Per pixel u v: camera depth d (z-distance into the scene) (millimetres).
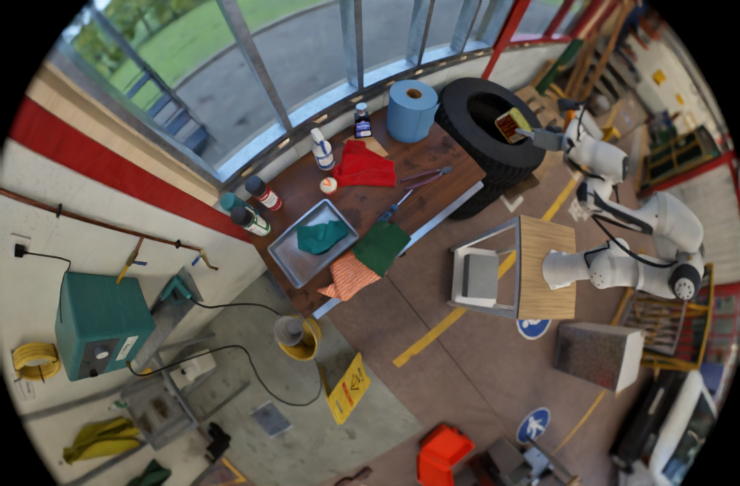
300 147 856
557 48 1082
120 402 791
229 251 1108
